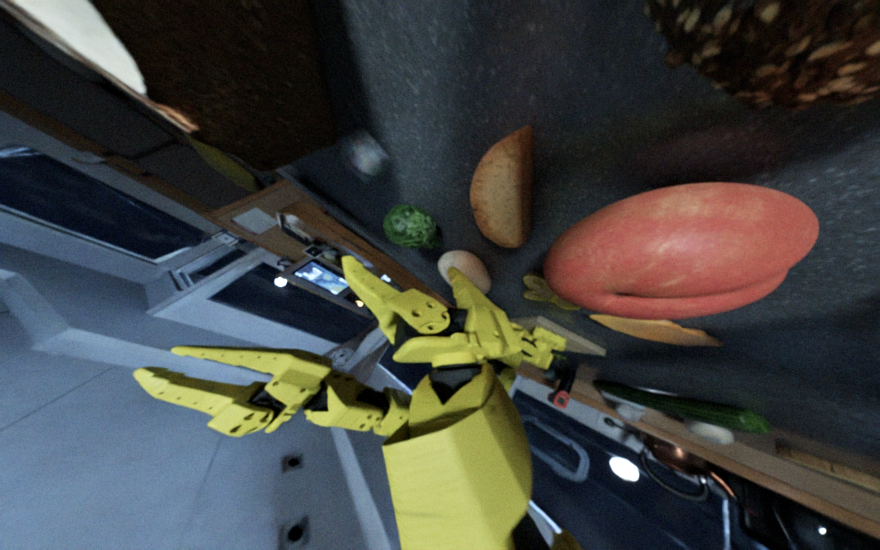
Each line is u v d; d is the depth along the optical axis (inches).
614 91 2.57
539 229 5.31
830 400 6.26
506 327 3.81
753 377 7.05
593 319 8.60
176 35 2.48
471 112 3.53
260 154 4.43
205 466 24.20
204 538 18.54
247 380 41.50
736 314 4.90
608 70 2.44
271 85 3.57
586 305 3.75
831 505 13.53
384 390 8.07
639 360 10.45
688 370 8.89
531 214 4.94
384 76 3.64
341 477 31.01
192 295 46.04
